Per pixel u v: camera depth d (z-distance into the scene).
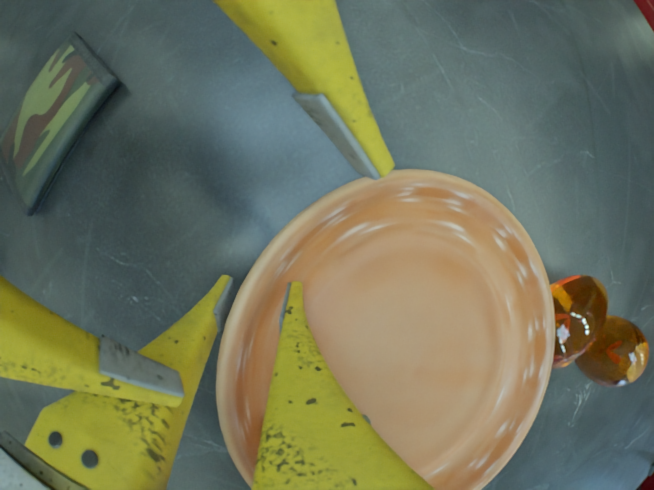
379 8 0.173
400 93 0.177
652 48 0.193
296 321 0.085
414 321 0.124
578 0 0.182
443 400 0.125
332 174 0.178
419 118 0.179
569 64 0.184
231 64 0.170
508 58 0.180
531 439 0.199
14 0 0.137
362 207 0.112
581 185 0.189
